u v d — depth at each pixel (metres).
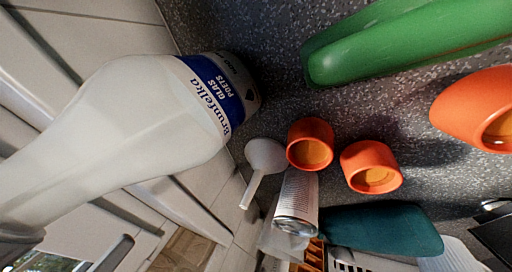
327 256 0.474
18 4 0.073
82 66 0.099
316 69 0.083
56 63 0.083
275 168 0.235
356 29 0.089
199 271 0.234
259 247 0.473
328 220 0.289
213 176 0.253
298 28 0.124
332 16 0.111
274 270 0.346
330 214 0.299
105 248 0.183
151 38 0.146
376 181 0.158
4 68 0.066
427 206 0.215
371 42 0.061
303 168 0.168
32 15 0.077
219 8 0.133
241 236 0.351
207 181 0.238
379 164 0.130
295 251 0.310
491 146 0.089
